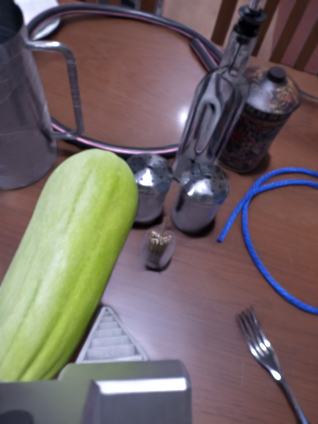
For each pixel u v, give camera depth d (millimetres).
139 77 589
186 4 2087
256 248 458
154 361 80
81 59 590
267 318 413
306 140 575
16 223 424
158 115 552
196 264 434
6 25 368
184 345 383
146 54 623
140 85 580
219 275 431
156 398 70
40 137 412
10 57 315
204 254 442
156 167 386
